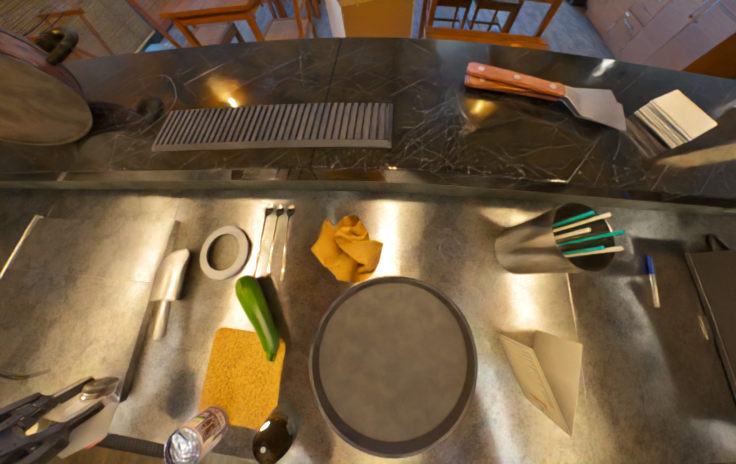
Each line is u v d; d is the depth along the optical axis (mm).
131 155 279
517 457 309
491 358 361
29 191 494
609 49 2095
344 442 321
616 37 1955
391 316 386
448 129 282
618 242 428
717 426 308
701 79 336
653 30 1618
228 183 446
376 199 465
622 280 401
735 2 1128
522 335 373
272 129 279
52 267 412
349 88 310
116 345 355
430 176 273
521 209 456
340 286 408
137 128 297
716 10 1220
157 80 336
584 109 277
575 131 284
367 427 326
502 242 397
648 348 356
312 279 412
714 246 413
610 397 332
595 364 351
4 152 291
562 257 256
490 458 310
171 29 2311
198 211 463
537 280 405
